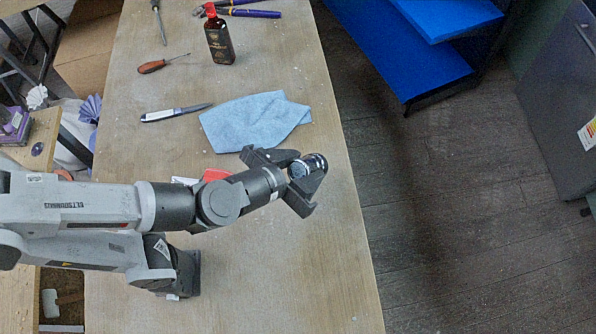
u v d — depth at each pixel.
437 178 1.456
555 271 1.233
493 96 1.623
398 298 1.257
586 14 0.947
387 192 1.444
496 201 1.391
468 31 1.195
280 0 0.947
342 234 0.655
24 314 0.531
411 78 1.516
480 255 1.299
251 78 0.827
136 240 0.490
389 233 1.369
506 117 1.567
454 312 1.214
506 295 1.218
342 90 1.679
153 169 0.738
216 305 0.610
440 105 1.613
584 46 0.990
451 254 1.313
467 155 1.493
